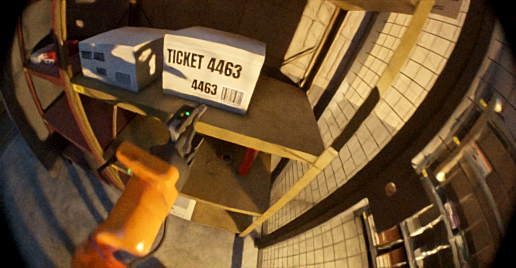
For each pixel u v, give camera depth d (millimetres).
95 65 256
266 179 762
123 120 696
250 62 292
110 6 371
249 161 652
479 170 298
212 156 757
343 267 936
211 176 677
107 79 287
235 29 514
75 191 635
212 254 830
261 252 840
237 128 338
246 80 319
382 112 682
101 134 576
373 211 270
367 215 1256
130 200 139
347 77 548
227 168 736
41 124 399
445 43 327
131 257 593
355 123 280
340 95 605
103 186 807
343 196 401
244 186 696
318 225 443
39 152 382
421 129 211
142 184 157
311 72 599
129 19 419
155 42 301
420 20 121
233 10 463
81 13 329
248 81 320
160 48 334
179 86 331
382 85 218
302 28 491
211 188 636
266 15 471
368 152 886
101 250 92
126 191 147
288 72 618
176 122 208
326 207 458
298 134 395
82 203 622
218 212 940
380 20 367
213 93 342
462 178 534
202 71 307
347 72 537
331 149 332
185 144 242
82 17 349
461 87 109
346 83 566
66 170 671
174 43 262
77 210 563
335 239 1137
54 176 542
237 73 309
